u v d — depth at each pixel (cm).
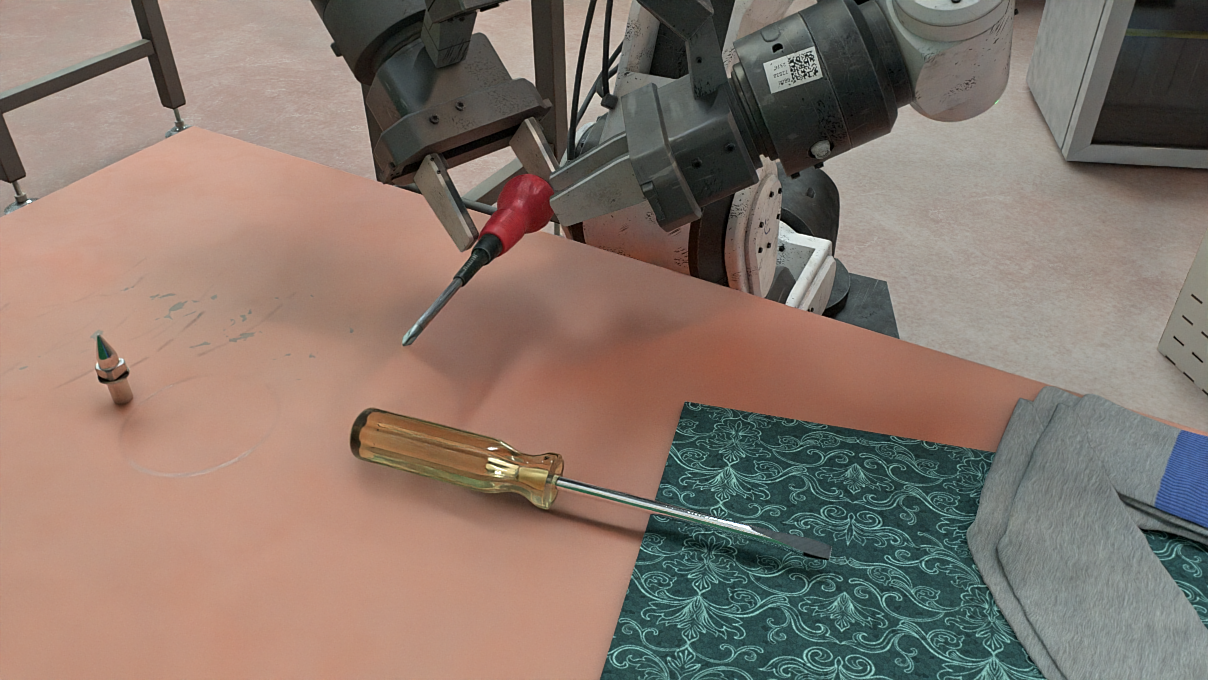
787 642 47.2
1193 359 155.1
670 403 61.9
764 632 47.7
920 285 178.6
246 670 46.8
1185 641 46.5
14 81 259.5
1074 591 48.9
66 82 202.8
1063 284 178.3
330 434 60.0
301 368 65.2
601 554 52.2
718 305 70.4
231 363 65.7
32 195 209.3
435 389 63.3
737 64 58.9
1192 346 155.0
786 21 57.1
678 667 46.2
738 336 67.5
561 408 61.7
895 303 174.1
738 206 84.3
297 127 235.0
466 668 46.7
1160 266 182.8
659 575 50.5
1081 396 62.1
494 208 85.8
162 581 51.1
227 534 53.6
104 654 47.6
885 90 55.2
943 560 51.1
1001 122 233.1
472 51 64.6
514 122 65.6
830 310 141.5
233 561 52.1
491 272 74.2
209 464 58.0
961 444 58.7
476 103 63.2
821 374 64.1
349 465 57.8
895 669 46.0
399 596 50.2
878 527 53.0
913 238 191.6
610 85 253.3
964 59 55.0
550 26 160.9
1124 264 183.4
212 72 263.1
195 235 79.0
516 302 71.0
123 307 71.0
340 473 57.3
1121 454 55.5
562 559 52.0
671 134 57.4
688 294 71.6
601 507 54.9
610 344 66.9
